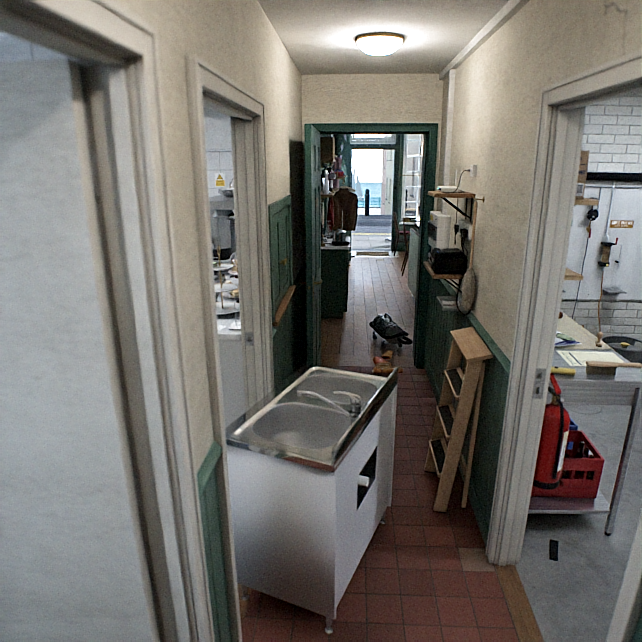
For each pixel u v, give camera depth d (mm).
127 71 963
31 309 1074
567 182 1816
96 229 1045
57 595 1332
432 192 2985
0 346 1107
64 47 794
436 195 2897
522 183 2073
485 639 1975
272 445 1870
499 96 2403
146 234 1062
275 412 2182
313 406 2178
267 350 2533
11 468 1209
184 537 1309
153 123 1010
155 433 1198
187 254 1310
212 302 1457
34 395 1140
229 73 1701
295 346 3905
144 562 1310
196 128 1302
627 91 1281
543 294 1938
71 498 1224
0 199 1003
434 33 2697
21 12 639
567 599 2152
